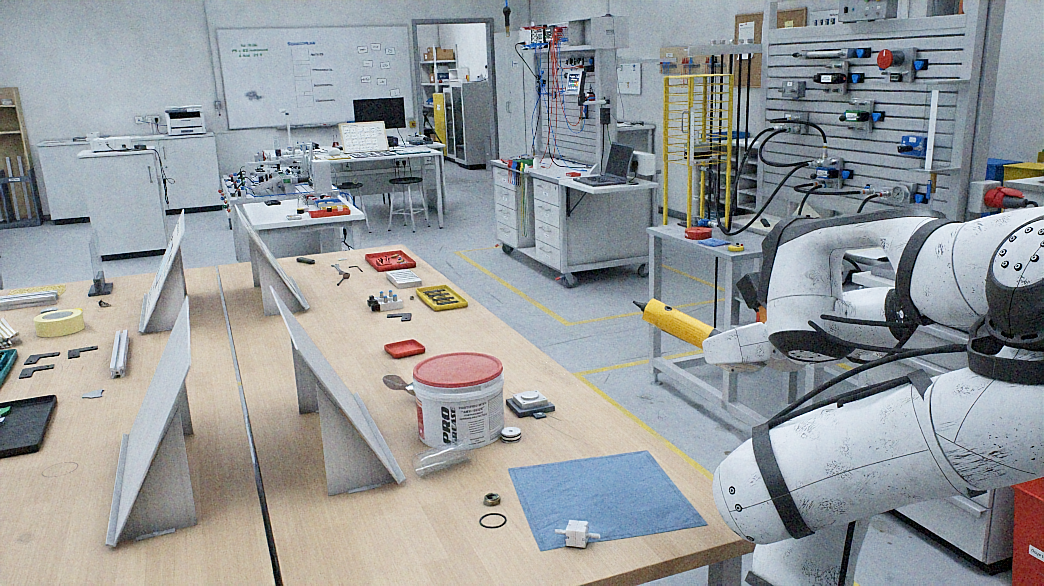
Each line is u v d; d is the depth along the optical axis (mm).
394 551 1328
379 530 1389
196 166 9741
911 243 903
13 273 7164
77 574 1303
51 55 9350
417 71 10871
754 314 4365
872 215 984
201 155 9733
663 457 1602
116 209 7395
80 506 1508
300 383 1850
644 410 3919
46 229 9167
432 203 9583
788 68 3881
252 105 10222
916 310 911
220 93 10075
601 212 5990
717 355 1231
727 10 7272
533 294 5922
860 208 3251
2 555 1364
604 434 1709
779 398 3997
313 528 1404
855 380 3788
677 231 3927
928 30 3141
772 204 6669
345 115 10659
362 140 8389
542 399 1830
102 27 9466
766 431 897
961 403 737
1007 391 710
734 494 855
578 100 5706
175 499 1406
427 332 2400
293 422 1826
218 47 9930
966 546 2627
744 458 862
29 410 1943
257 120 10283
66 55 9402
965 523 2618
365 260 3317
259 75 10172
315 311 2649
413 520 1416
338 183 8092
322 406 1463
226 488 1550
